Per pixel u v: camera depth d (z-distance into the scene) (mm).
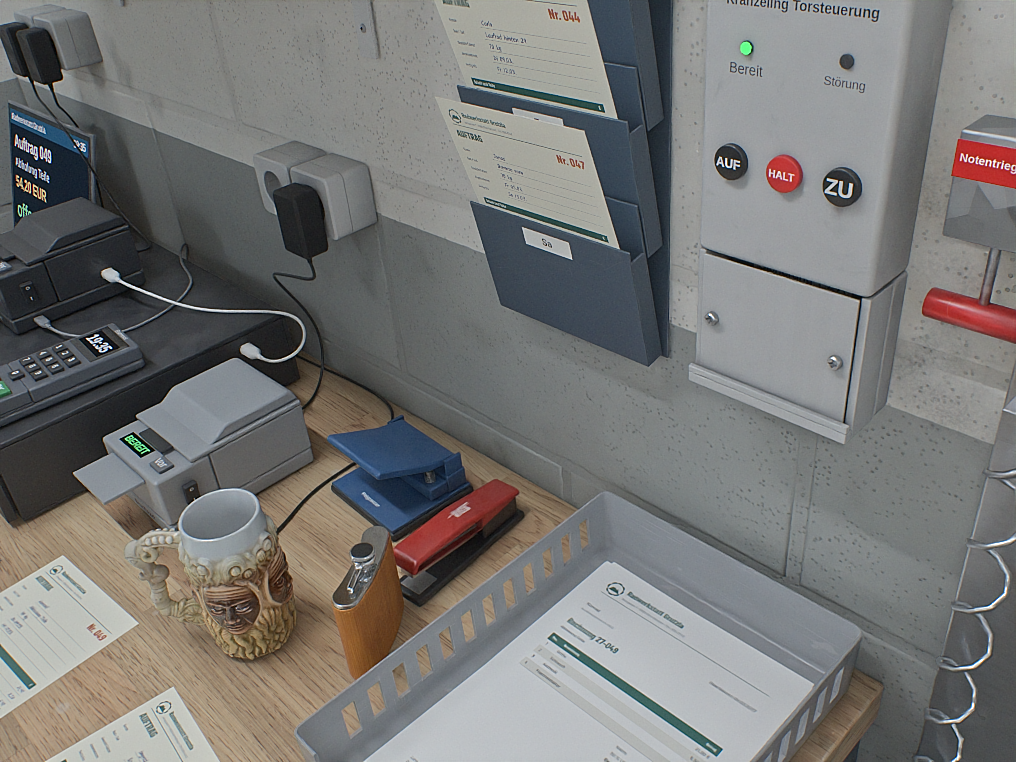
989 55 482
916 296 570
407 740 719
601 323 745
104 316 1153
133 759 732
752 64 524
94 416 998
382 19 822
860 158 503
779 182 540
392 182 926
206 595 756
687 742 698
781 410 613
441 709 740
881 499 659
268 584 770
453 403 1030
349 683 776
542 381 889
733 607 790
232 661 807
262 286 1254
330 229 946
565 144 626
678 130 645
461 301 928
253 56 1007
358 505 949
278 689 777
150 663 812
